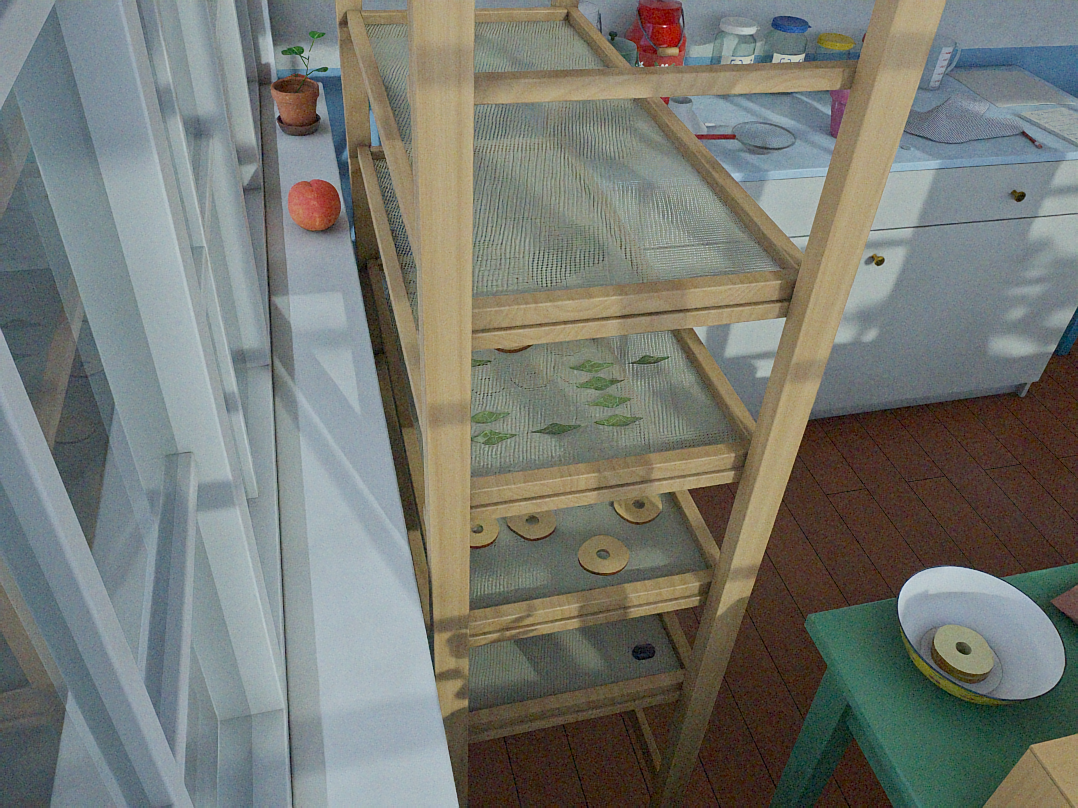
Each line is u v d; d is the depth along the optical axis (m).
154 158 0.451
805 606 2.021
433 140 0.617
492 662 1.275
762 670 1.884
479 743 1.720
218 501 0.607
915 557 2.154
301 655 0.844
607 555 1.157
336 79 2.110
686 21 2.236
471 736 1.193
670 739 1.323
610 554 1.148
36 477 0.270
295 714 0.797
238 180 0.986
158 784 0.387
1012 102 2.320
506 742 1.724
